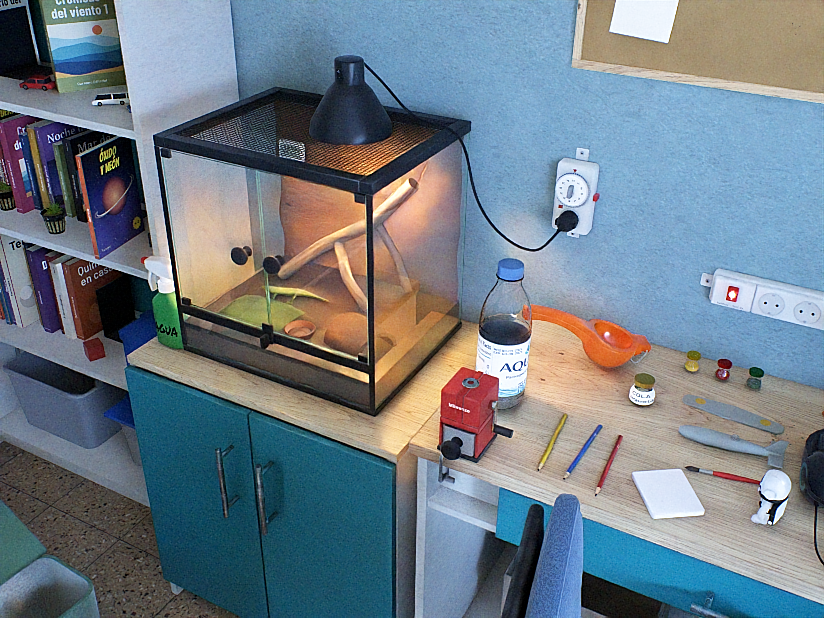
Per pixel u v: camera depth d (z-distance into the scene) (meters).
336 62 1.468
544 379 1.556
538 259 1.711
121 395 2.408
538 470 1.336
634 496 1.293
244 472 1.670
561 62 1.513
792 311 1.470
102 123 1.712
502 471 1.337
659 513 1.249
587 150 1.558
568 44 1.493
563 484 1.313
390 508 1.508
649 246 1.585
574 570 0.887
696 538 1.219
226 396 1.615
